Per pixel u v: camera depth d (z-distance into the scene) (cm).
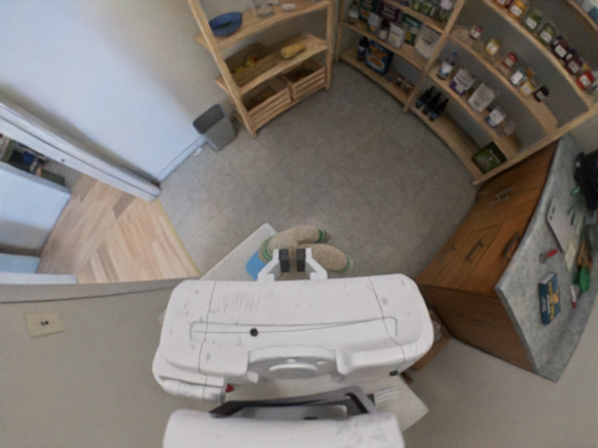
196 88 119.1
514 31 49.6
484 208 114.3
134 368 45.7
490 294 56.7
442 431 58.2
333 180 154.5
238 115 160.0
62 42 32.7
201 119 143.4
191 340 11.4
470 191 145.7
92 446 16.1
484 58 71.2
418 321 11.6
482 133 130.6
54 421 12.8
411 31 106.5
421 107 151.4
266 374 12.4
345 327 12.5
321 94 170.0
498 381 57.5
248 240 64.1
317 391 54.4
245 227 152.8
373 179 152.7
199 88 120.8
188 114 133.3
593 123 36.2
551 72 46.3
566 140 56.0
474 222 113.9
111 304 54.8
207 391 9.7
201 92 124.9
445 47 102.3
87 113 72.3
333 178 154.8
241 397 55.2
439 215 144.4
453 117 147.6
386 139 158.1
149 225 159.4
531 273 48.7
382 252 143.1
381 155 155.8
